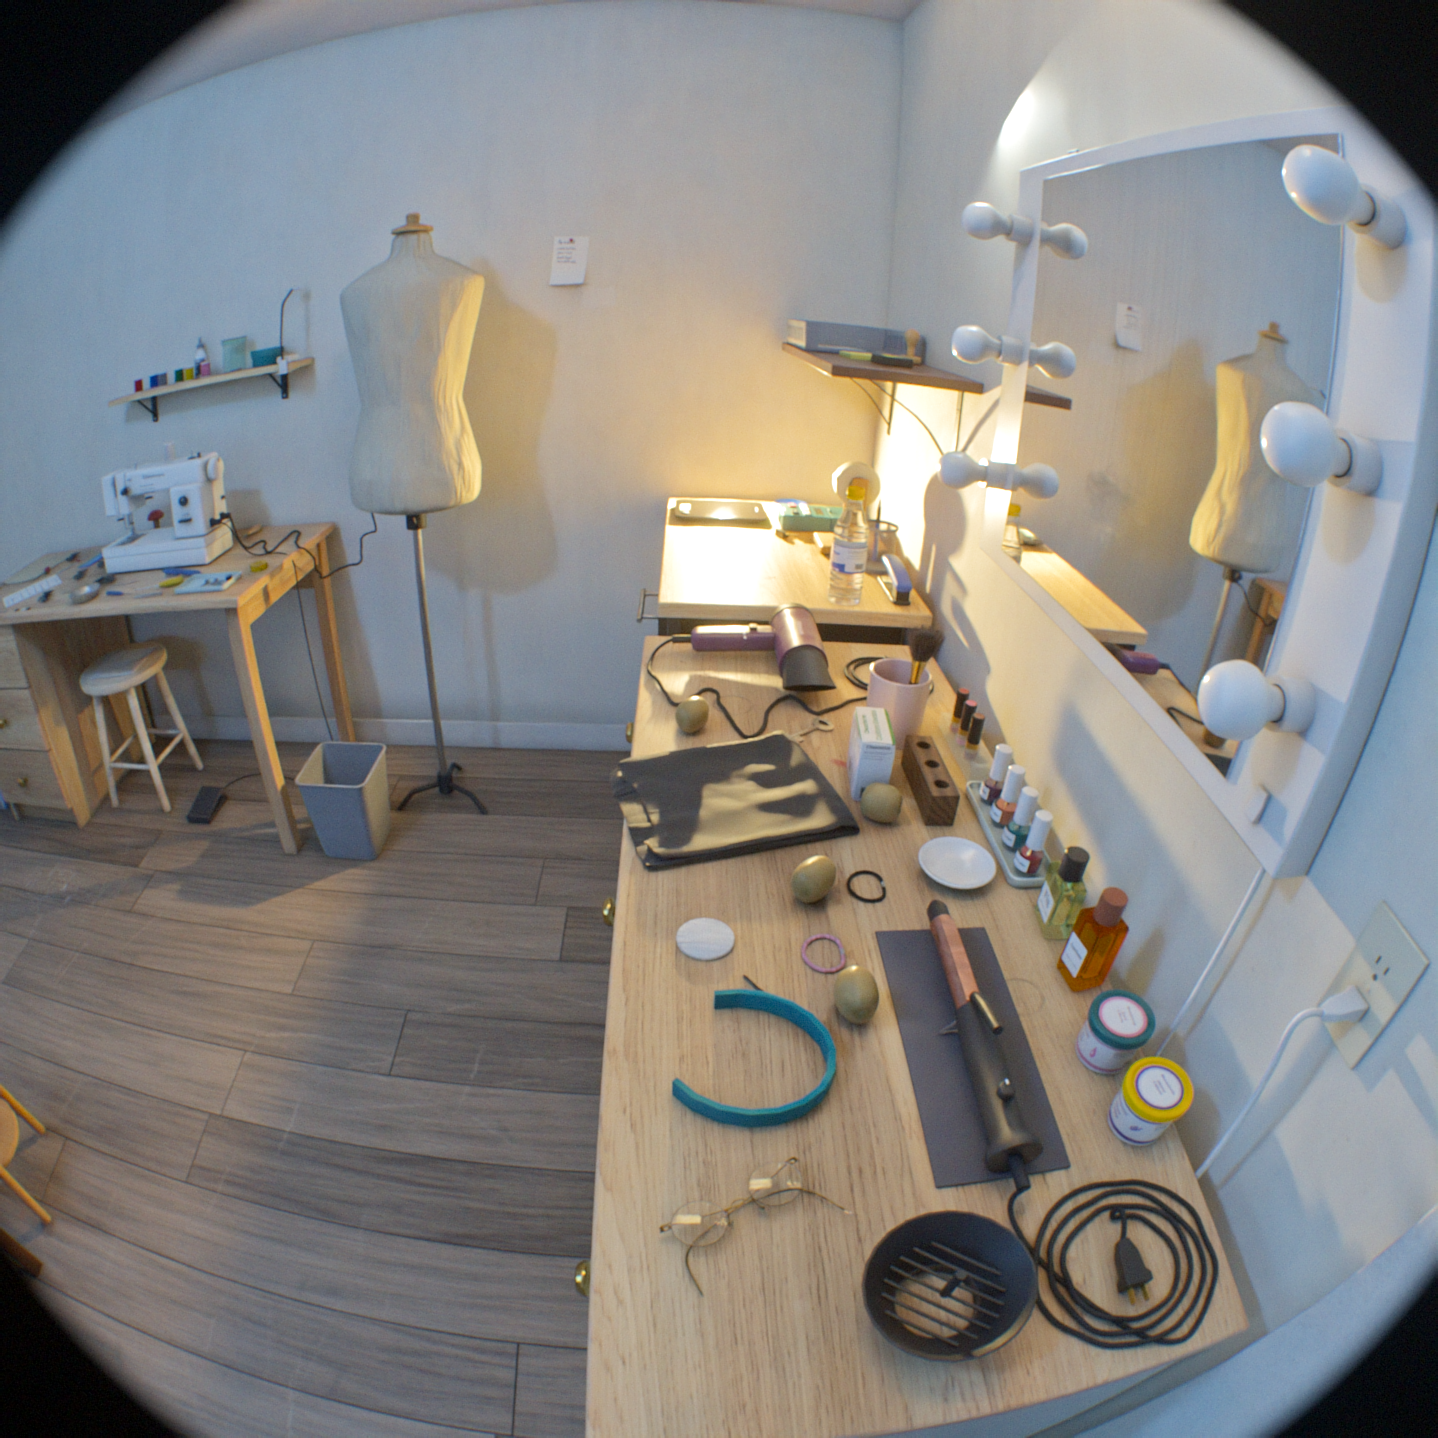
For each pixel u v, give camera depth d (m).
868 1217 0.517
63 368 1.672
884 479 1.952
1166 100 0.553
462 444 1.685
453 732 2.435
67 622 1.793
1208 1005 0.635
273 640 2.247
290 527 2.015
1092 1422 0.604
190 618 2.181
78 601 1.529
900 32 1.417
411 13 1.246
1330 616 0.450
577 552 2.176
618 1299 0.449
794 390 1.970
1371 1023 0.407
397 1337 0.921
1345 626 0.434
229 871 1.850
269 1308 0.900
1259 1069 0.538
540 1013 1.591
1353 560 0.419
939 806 0.942
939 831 0.948
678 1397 0.384
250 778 2.224
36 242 1.401
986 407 1.242
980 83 1.039
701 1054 0.654
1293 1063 0.494
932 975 0.740
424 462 1.645
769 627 1.314
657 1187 0.536
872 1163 0.561
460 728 2.429
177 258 1.580
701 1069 0.640
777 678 1.275
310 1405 0.761
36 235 1.387
